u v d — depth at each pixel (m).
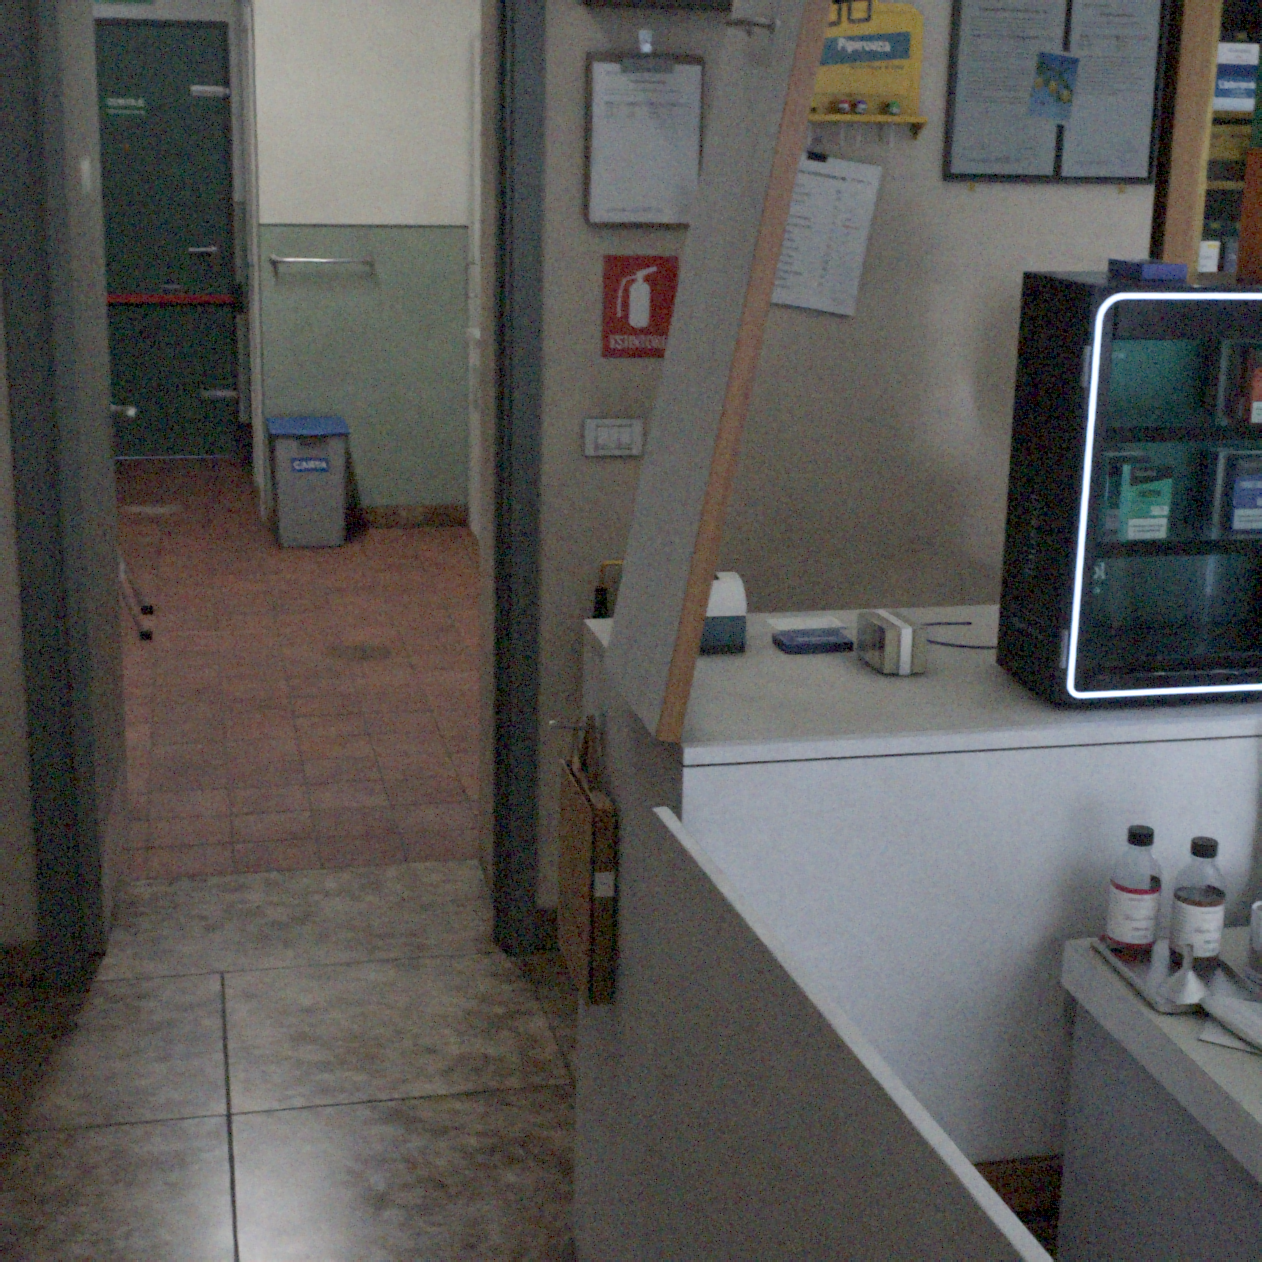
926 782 2.368
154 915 4.320
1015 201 4.017
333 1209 3.188
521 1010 3.906
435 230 8.066
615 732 2.660
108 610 4.426
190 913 4.335
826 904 2.379
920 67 3.895
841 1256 1.770
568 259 3.842
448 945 4.200
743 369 2.190
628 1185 2.679
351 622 6.798
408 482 8.300
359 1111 3.500
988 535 4.188
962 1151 2.510
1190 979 2.248
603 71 3.749
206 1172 3.289
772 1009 1.922
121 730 4.721
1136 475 2.448
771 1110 1.939
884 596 4.169
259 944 4.184
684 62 3.780
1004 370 4.103
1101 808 2.431
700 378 2.299
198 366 9.725
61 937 3.940
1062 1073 2.515
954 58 3.896
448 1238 3.114
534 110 3.745
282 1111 3.494
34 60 3.577
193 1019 3.835
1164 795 2.447
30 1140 3.378
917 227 3.984
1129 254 4.101
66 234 3.739
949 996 2.449
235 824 4.875
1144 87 4.011
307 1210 3.184
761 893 2.355
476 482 7.655
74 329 3.786
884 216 3.963
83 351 3.967
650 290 3.891
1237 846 2.489
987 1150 2.518
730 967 2.045
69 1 3.862
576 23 3.734
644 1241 2.433
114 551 4.649
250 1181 3.265
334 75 7.828
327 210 7.951
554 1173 3.311
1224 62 4.078
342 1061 3.681
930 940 2.423
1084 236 4.069
